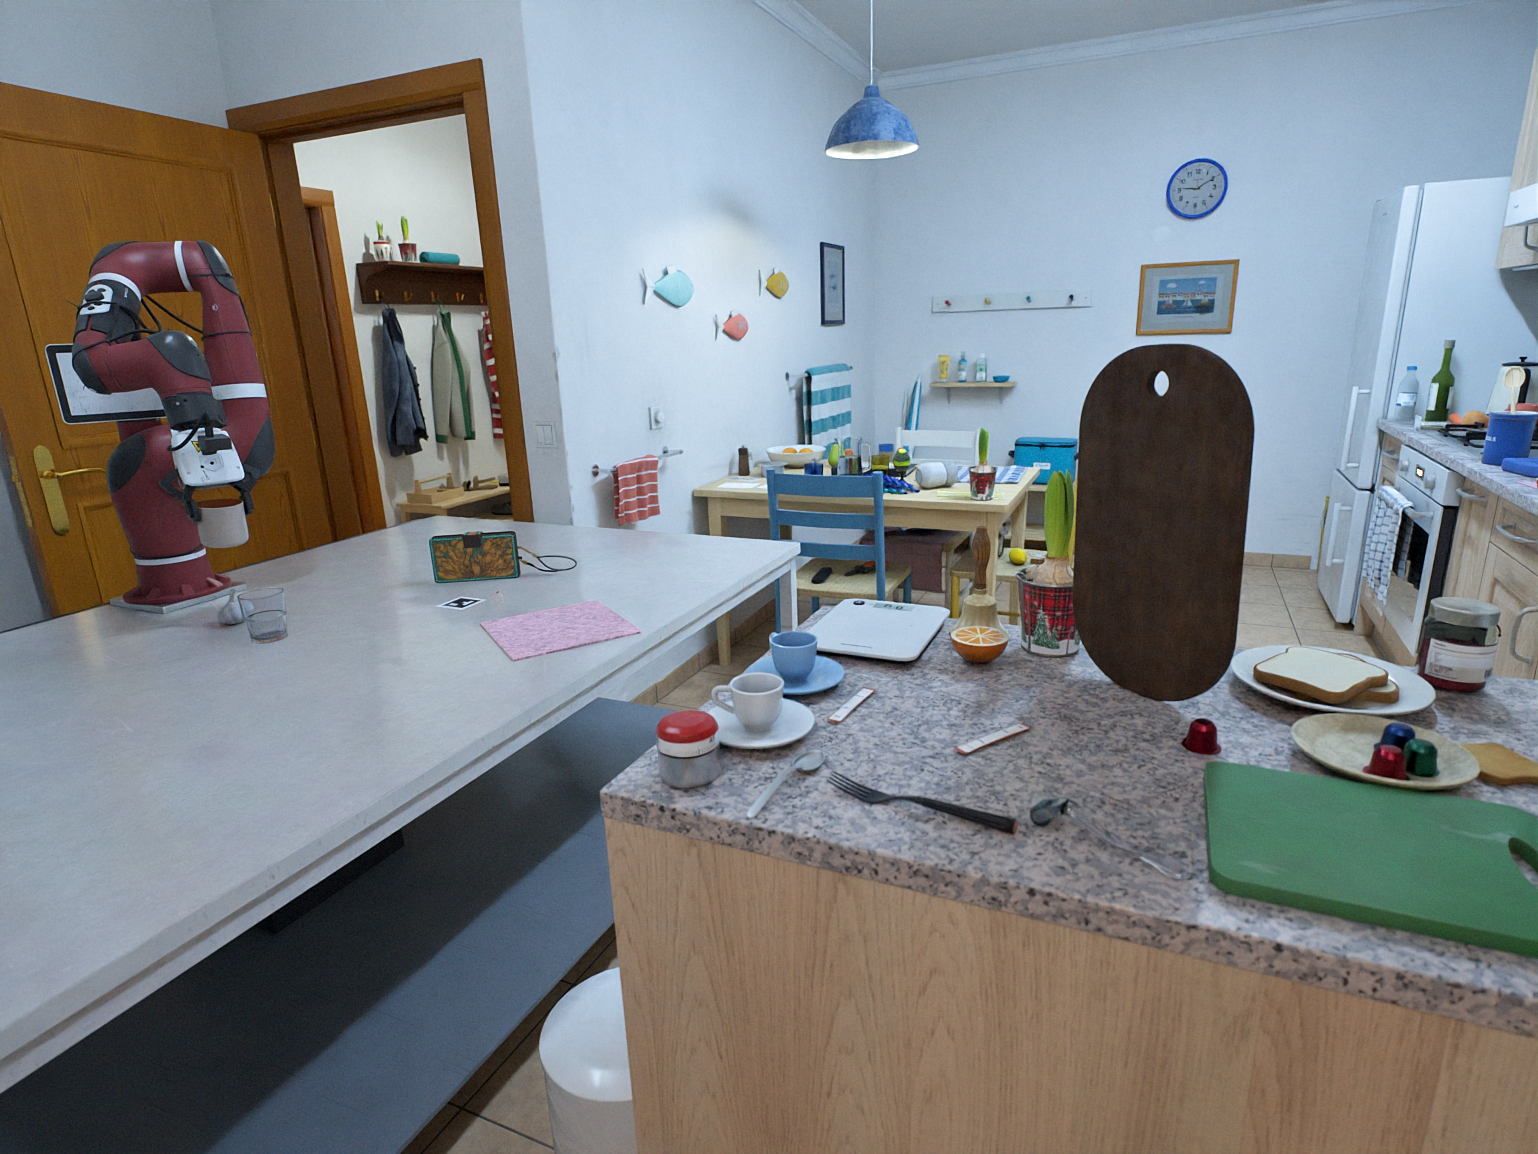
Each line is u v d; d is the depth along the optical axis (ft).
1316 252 13.909
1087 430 3.339
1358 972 1.942
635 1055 3.050
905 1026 2.520
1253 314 14.490
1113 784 2.697
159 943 2.798
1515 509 6.995
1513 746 2.843
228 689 4.763
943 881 2.327
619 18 8.822
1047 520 3.650
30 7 7.612
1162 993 2.159
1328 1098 2.055
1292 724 3.047
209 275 6.046
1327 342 14.170
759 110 11.832
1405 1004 1.918
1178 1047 2.180
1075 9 12.823
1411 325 10.911
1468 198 10.360
